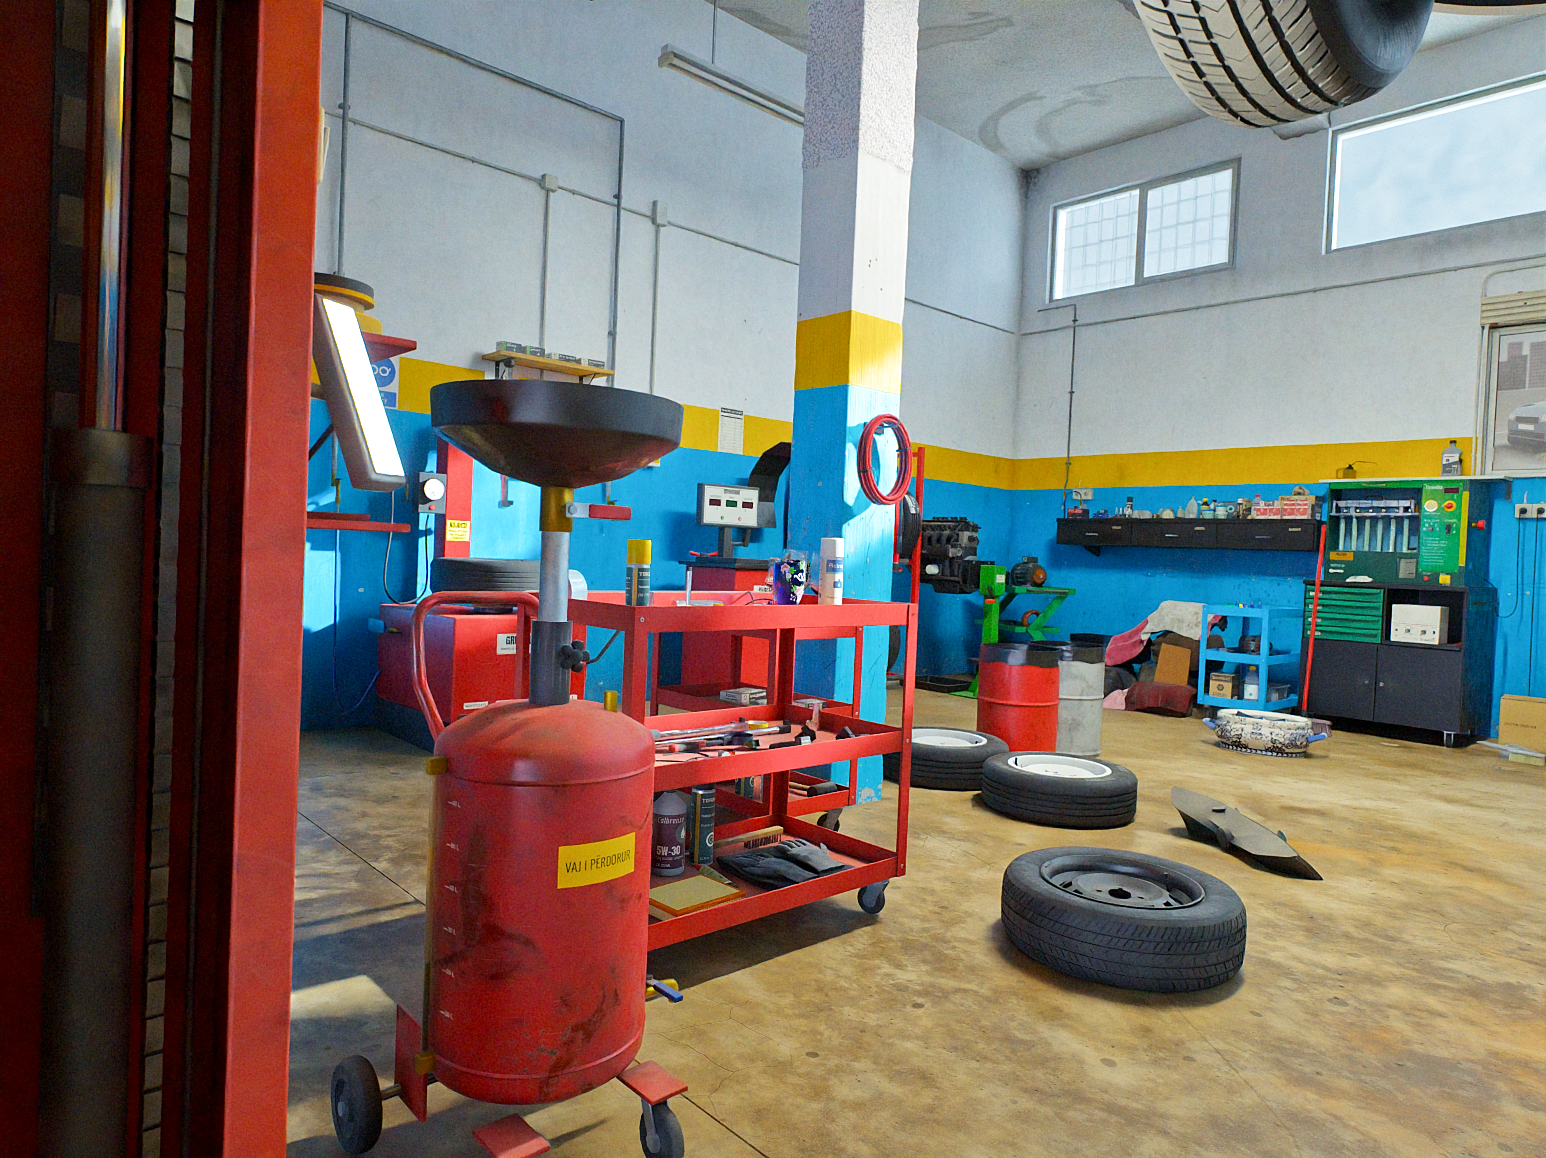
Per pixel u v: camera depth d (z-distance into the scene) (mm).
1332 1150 1620
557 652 1505
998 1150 1580
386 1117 1600
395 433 4890
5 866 993
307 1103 1630
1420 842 3533
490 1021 1376
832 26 3671
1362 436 6522
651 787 1523
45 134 989
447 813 1411
